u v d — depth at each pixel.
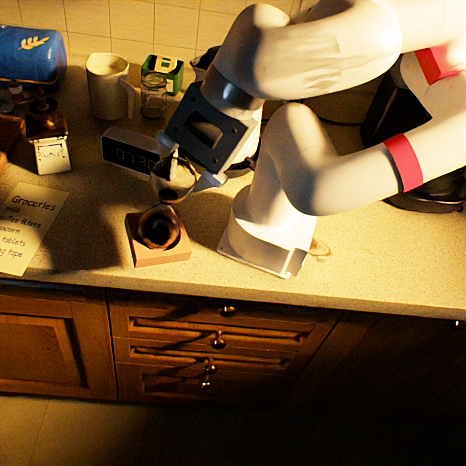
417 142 0.438
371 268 0.718
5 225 0.678
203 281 0.655
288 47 0.387
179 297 0.778
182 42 1.048
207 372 0.928
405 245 0.766
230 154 0.496
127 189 0.771
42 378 1.076
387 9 0.430
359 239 0.761
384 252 0.747
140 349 0.940
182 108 0.507
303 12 0.981
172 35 1.036
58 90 0.948
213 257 0.690
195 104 0.498
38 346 0.937
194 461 1.217
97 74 0.821
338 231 0.768
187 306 0.788
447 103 0.458
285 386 1.066
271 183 0.590
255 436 1.285
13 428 1.214
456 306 0.686
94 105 0.883
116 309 0.804
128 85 0.831
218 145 0.500
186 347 0.917
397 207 0.835
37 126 0.710
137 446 1.224
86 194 0.749
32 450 1.183
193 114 0.495
